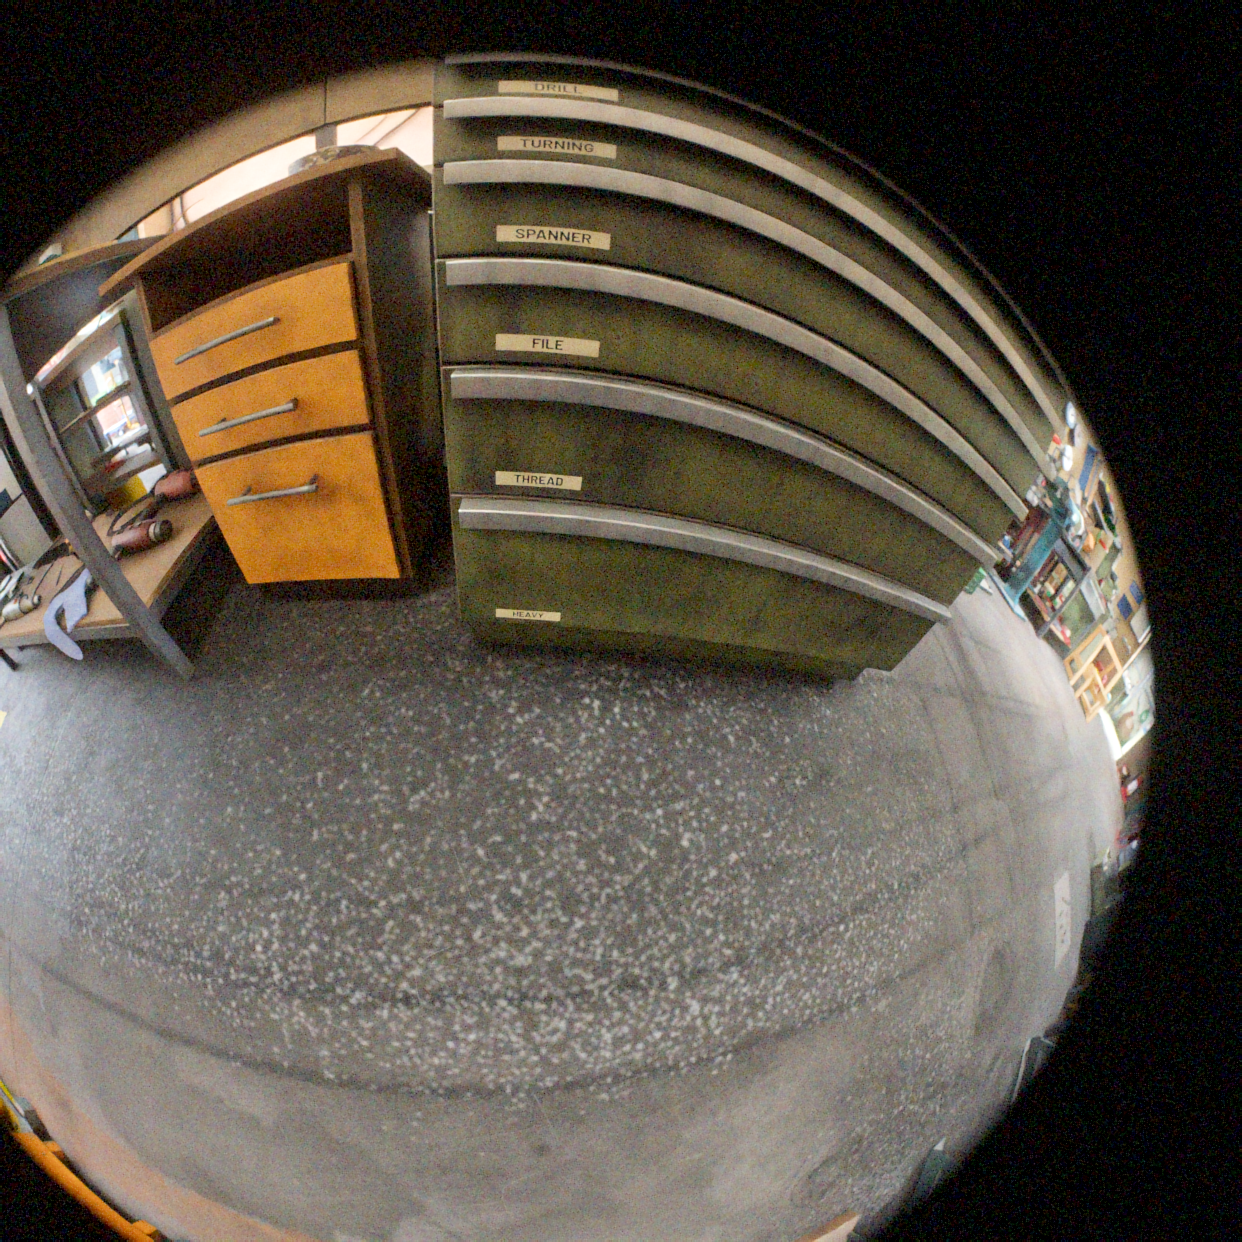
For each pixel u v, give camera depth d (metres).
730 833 0.519
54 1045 0.202
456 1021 0.394
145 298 0.180
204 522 0.634
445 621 0.721
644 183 0.093
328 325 0.302
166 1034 0.317
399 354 0.424
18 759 0.523
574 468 0.367
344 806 0.541
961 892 0.393
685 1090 0.324
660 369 0.260
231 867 0.480
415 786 0.560
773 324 0.174
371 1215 0.201
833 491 0.316
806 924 0.434
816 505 0.339
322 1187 0.222
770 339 0.201
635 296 0.189
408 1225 0.197
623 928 0.457
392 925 0.458
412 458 0.588
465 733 0.605
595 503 0.403
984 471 0.167
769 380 0.237
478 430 0.338
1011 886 0.348
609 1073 0.351
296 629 0.715
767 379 0.237
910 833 0.485
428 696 0.638
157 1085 0.256
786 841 0.506
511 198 0.131
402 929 0.456
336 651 0.685
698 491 0.366
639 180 0.092
